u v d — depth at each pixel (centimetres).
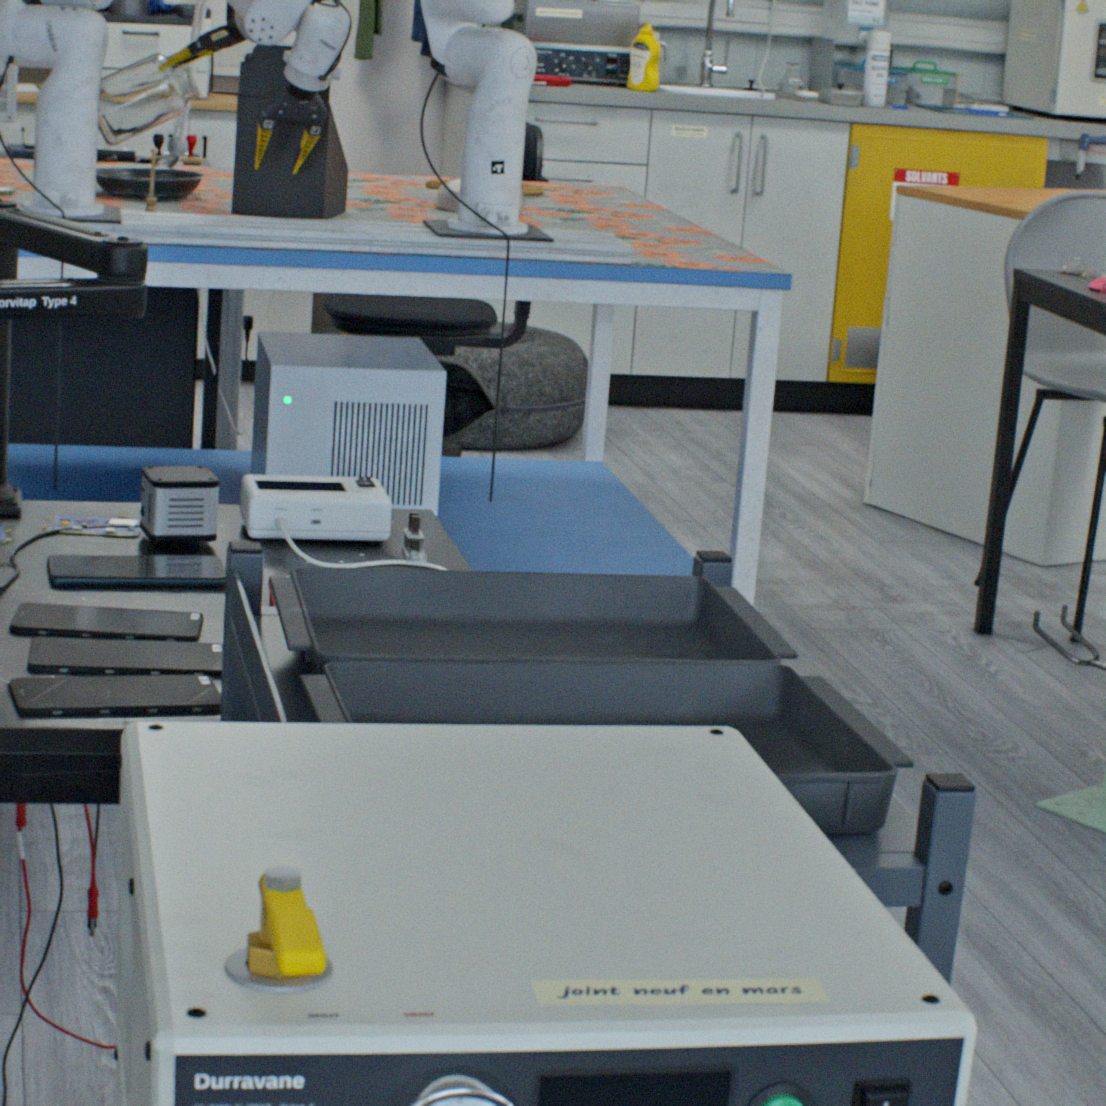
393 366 428.9
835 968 76.1
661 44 697.2
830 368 699.1
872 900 82.0
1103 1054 296.9
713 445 651.0
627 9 681.1
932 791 119.4
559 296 379.0
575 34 679.9
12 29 360.3
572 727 97.9
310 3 375.1
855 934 78.9
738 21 727.7
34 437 514.2
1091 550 483.4
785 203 685.4
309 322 686.4
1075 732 426.5
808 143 682.5
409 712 135.4
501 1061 70.2
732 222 683.7
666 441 651.6
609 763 93.9
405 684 135.1
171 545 216.8
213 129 667.5
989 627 485.4
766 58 728.6
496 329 656.0
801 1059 72.1
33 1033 282.0
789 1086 72.0
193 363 517.4
